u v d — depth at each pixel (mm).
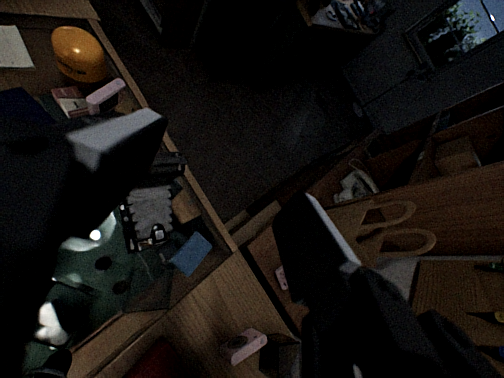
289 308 645
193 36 1883
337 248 52
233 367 486
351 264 51
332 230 60
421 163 752
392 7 2941
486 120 850
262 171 2000
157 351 381
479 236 563
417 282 591
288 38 1792
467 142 827
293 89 2789
